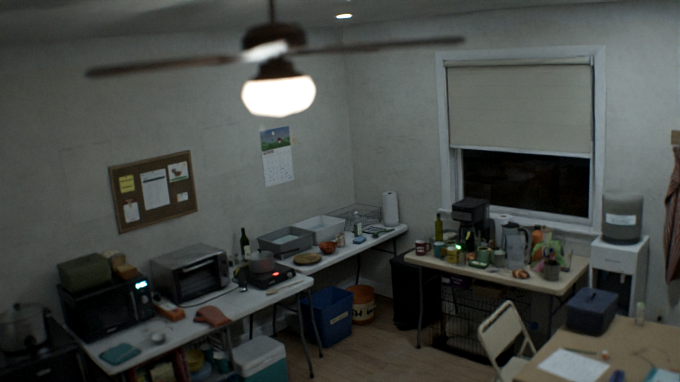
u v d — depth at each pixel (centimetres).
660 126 312.6
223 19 305.6
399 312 446.1
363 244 427.3
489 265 363.9
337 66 475.6
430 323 444.8
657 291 332.5
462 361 382.5
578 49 337.7
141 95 343.9
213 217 395.6
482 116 398.9
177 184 369.5
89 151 321.1
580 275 338.9
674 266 311.2
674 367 223.0
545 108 363.5
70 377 263.1
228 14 280.4
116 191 336.0
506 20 370.0
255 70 411.0
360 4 290.6
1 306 285.2
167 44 353.8
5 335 251.8
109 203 334.2
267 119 424.4
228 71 393.0
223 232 403.4
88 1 172.4
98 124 323.8
